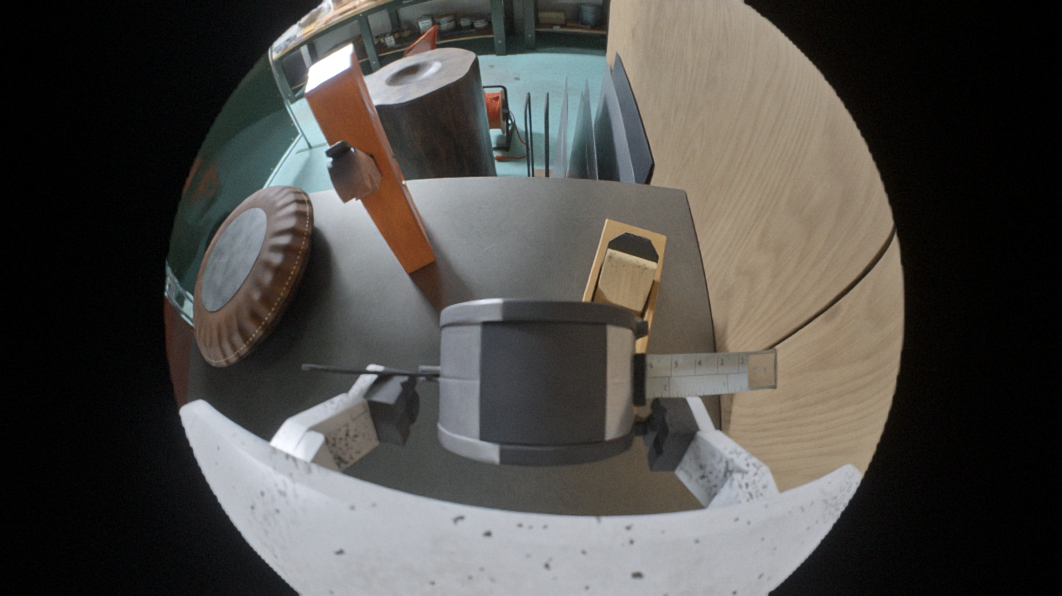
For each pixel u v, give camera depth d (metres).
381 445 0.282
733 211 0.277
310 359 0.319
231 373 0.310
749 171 0.238
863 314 0.109
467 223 0.385
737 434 0.246
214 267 0.314
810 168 0.150
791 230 0.186
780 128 0.175
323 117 0.166
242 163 1.239
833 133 0.110
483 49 2.416
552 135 1.750
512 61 2.244
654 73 0.478
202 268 0.317
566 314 0.072
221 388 0.300
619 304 0.281
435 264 0.363
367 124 0.191
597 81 2.052
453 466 0.275
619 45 0.745
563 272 0.353
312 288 0.358
